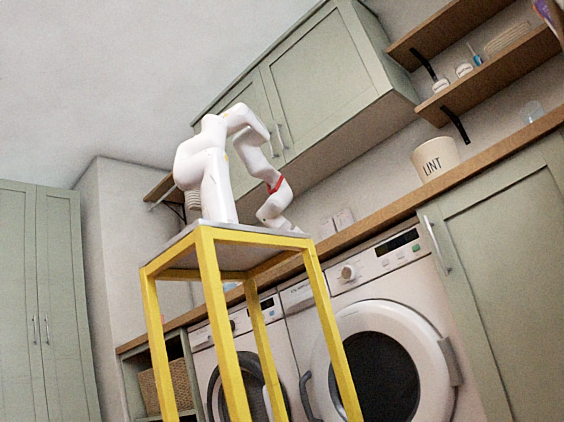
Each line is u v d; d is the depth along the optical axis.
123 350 2.144
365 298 1.251
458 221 1.062
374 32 1.829
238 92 2.247
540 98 1.461
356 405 1.004
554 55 1.421
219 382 1.605
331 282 1.338
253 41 2.208
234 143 1.557
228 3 1.933
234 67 2.355
